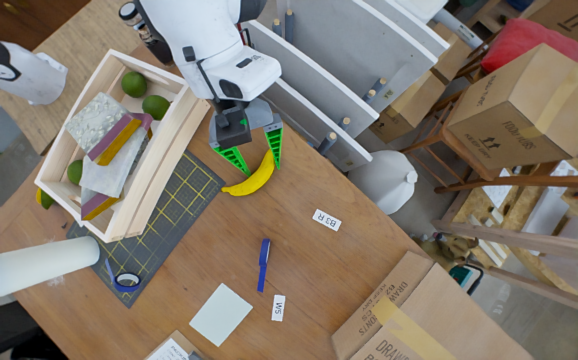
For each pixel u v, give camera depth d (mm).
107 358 390
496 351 307
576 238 633
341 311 402
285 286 407
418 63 402
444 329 312
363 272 409
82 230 413
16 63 391
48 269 287
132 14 279
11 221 417
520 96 472
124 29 500
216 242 414
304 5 503
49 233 414
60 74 474
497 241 729
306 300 405
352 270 409
